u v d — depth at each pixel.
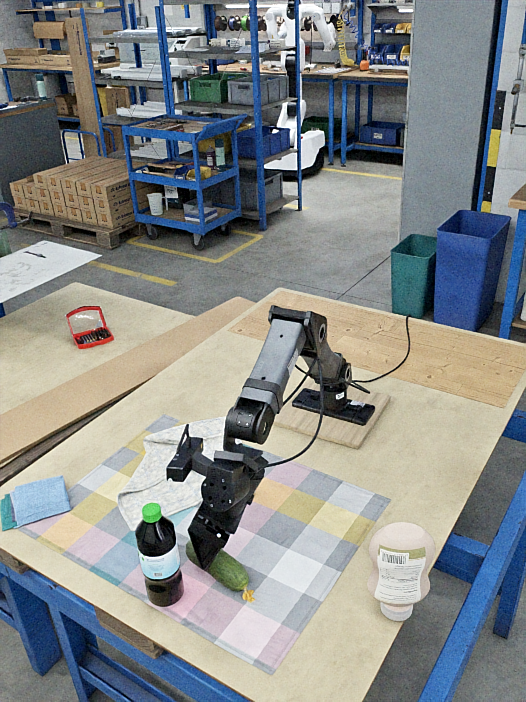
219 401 1.620
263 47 4.758
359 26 6.660
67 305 2.603
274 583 1.131
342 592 1.109
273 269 4.529
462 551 1.374
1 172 5.461
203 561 1.116
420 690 1.855
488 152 3.585
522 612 2.063
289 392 1.642
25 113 5.510
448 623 2.041
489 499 2.506
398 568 0.984
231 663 1.003
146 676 1.929
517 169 3.546
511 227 3.705
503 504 2.479
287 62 6.172
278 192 5.485
